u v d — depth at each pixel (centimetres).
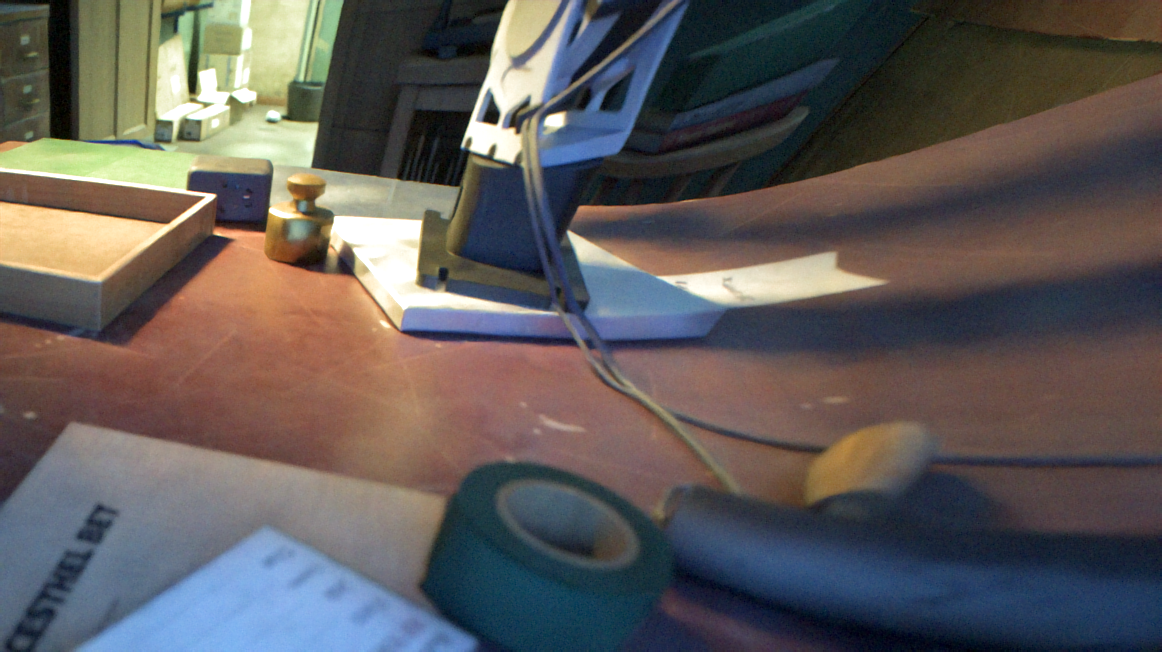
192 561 33.2
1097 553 28.1
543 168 52.5
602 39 50.0
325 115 358.6
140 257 54.7
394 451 41.1
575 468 40.5
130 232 67.3
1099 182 62.5
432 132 348.3
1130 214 57.8
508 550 27.8
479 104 55.0
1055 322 49.3
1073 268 53.9
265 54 575.4
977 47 104.3
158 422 43.1
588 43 49.8
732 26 267.1
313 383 47.0
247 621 29.1
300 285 59.9
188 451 40.0
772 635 31.0
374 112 351.6
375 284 57.4
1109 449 39.7
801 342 52.2
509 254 56.6
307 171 90.0
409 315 52.5
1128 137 67.0
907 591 29.0
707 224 73.1
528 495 31.6
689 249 68.6
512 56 52.1
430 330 53.3
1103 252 54.7
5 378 46.7
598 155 53.3
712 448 42.5
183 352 50.0
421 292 54.4
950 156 73.2
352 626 29.0
